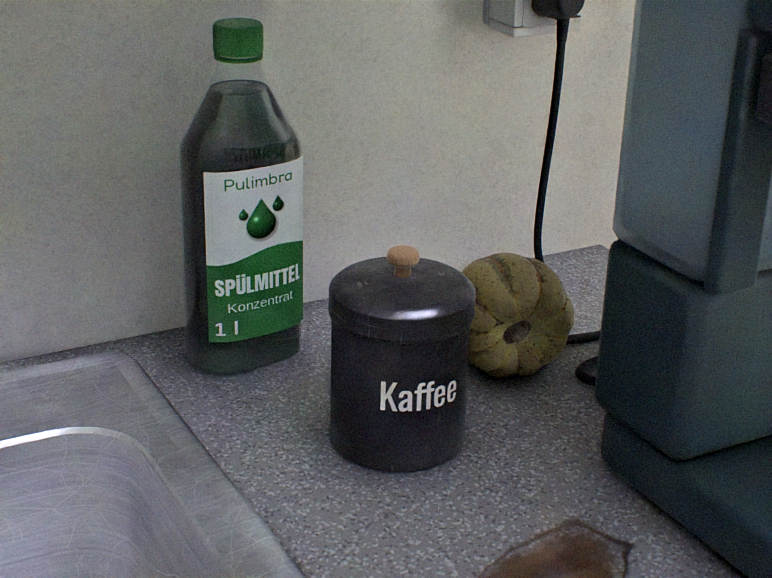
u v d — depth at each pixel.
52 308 1.003
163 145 0.997
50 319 1.006
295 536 0.801
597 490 0.857
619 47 1.170
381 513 0.826
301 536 0.802
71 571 0.936
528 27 1.056
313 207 1.080
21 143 0.944
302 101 1.039
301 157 0.953
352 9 1.030
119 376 0.975
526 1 1.046
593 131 1.191
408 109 1.089
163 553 0.862
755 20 0.683
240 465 0.873
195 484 0.846
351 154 1.079
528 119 1.151
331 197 1.085
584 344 1.049
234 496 0.832
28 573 0.922
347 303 0.835
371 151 1.087
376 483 0.857
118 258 1.014
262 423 0.923
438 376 0.846
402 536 0.804
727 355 0.790
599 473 0.875
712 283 0.746
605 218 1.237
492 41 1.103
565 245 1.226
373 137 1.083
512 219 1.184
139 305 1.037
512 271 0.955
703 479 0.797
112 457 0.909
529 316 0.962
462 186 1.144
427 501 0.840
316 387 0.973
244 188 0.927
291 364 1.005
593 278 1.168
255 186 0.931
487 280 0.952
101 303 1.021
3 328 0.990
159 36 0.963
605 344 0.847
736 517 0.765
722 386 0.798
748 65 0.692
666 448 0.810
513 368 0.969
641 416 0.827
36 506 0.911
